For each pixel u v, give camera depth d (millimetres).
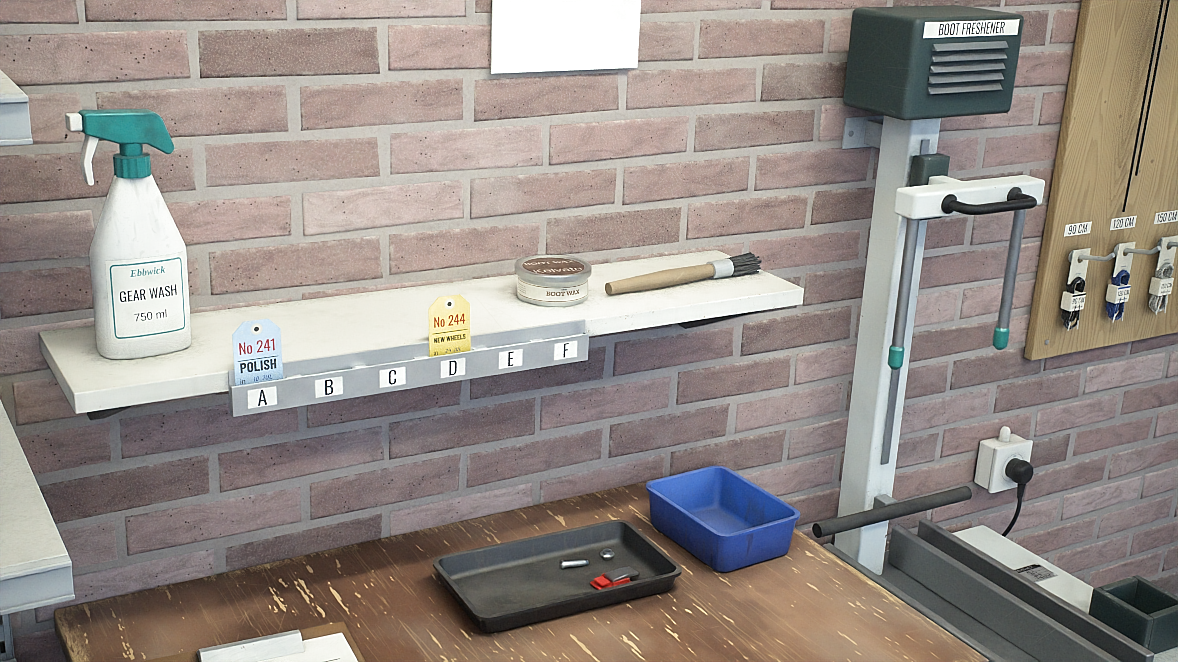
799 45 1886
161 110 1480
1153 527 2685
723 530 1837
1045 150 2199
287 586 1657
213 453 1636
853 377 2069
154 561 1640
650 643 1570
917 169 1897
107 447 1567
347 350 1467
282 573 1686
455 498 1832
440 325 1499
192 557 1662
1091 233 2282
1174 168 2337
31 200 1442
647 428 1960
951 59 1801
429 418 1770
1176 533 2728
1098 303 2348
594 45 1716
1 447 1247
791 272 2010
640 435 1957
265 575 1679
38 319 1485
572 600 1599
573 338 1583
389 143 1627
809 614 1646
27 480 1186
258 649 1504
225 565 1691
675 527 1789
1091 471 2525
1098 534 2599
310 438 1694
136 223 1380
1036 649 1941
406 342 1499
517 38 1659
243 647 1501
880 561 2143
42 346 1469
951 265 2171
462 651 1538
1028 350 2309
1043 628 1924
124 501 1597
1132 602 2065
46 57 1405
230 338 1487
